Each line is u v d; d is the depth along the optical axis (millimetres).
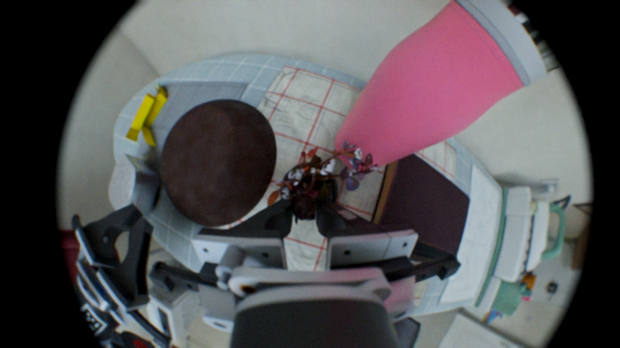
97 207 165
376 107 88
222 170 129
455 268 64
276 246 58
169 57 221
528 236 202
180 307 525
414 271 66
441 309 232
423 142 87
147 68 214
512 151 224
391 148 110
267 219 94
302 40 221
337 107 204
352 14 142
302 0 125
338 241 62
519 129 156
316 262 190
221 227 172
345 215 104
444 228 197
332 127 202
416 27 125
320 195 128
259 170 161
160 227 152
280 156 189
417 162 191
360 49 216
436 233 193
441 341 1334
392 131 92
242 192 152
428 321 1265
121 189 89
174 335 398
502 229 286
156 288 476
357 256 65
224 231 61
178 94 160
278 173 187
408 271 64
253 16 156
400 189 184
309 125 196
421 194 190
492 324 784
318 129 198
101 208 187
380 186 209
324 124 200
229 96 178
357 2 116
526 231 195
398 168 184
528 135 143
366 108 99
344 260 65
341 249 62
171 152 117
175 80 158
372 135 111
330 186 153
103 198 198
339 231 68
